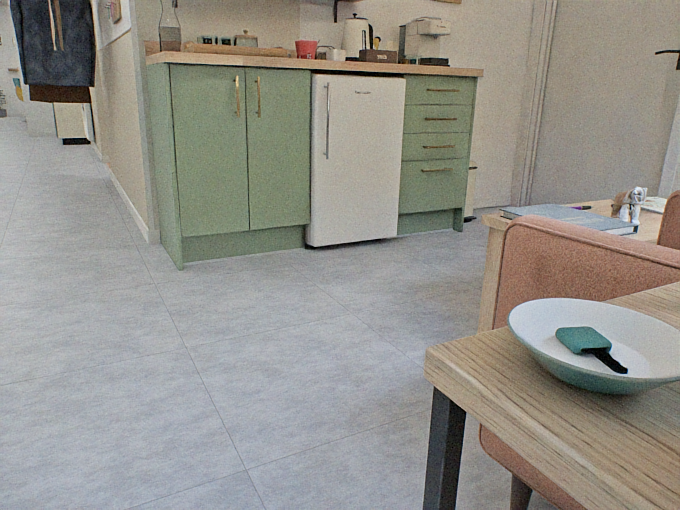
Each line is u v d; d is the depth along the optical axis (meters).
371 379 1.452
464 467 1.121
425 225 2.937
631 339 0.335
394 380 1.450
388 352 1.603
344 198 2.509
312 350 1.603
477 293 2.093
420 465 1.123
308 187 2.444
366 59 2.411
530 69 3.449
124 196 3.448
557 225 0.779
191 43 2.032
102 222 3.004
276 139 2.302
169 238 2.375
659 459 0.242
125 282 2.110
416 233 2.919
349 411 1.305
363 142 2.473
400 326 1.782
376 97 2.439
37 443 1.160
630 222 1.516
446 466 0.354
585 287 0.727
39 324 1.726
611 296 0.696
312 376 1.459
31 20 3.408
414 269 2.355
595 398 0.289
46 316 1.786
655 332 0.329
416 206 2.786
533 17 3.392
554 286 0.769
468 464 1.130
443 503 0.364
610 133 3.095
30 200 3.507
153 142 2.455
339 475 1.088
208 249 2.361
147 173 2.519
